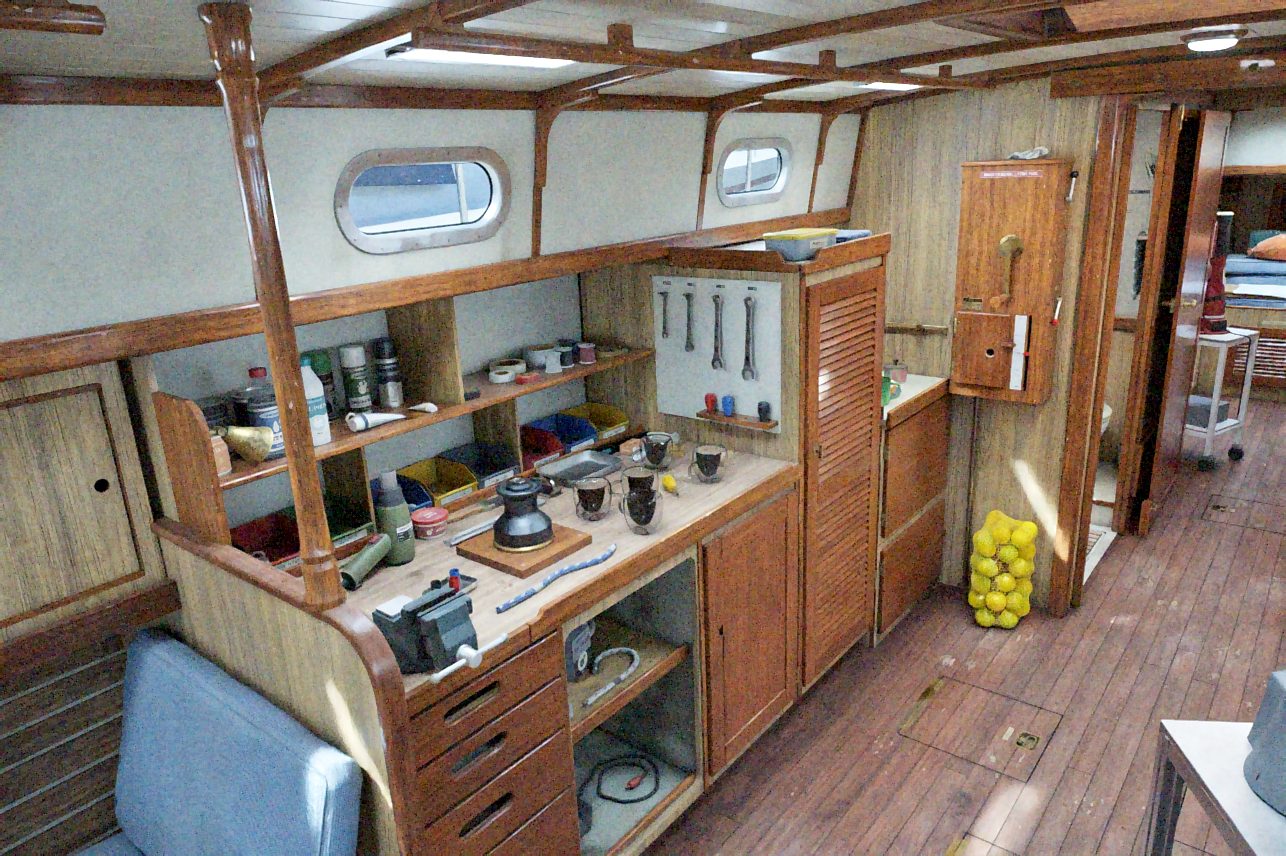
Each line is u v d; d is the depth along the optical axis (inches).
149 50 47.46
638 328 106.12
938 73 95.68
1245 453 189.54
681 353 102.43
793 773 99.13
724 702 90.49
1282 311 218.58
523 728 66.68
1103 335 119.39
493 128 76.42
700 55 61.15
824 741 104.22
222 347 76.56
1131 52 95.50
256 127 42.49
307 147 63.66
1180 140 139.03
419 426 79.28
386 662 48.00
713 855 88.11
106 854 65.57
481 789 64.27
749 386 97.51
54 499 58.87
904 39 72.54
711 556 84.10
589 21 52.89
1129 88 105.34
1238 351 226.40
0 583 57.16
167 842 61.02
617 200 92.14
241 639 59.06
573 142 84.53
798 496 97.31
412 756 49.88
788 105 111.58
